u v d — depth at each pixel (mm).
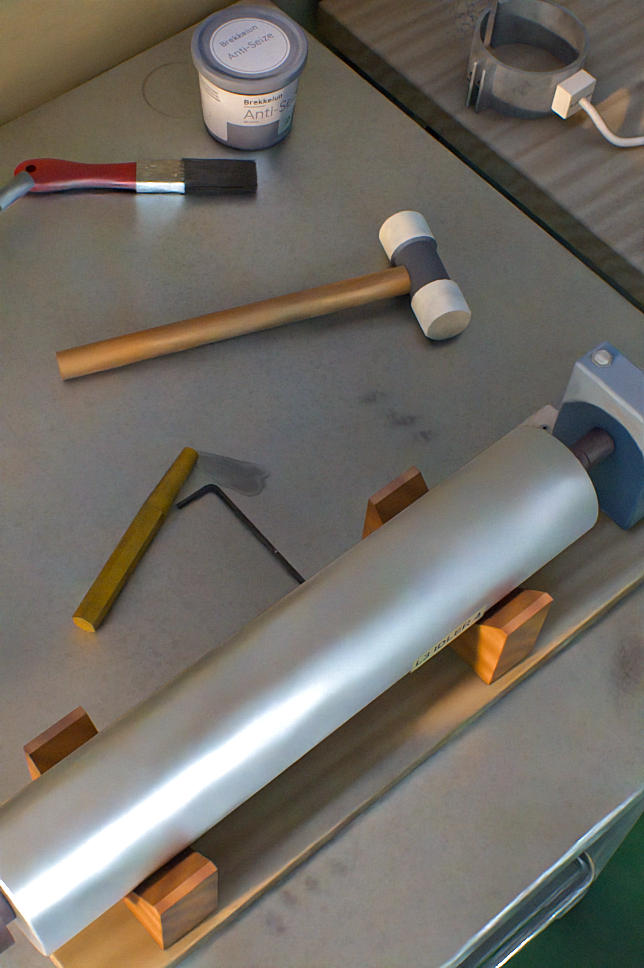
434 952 881
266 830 894
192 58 1153
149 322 1109
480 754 947
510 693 970
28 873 764
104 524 1018
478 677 955
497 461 916
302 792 908
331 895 895
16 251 1137
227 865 882
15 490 1027
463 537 882
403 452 1063
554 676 978
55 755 843
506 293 1144
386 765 920
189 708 815
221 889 874
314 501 1037
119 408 1068
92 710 947
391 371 1099
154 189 1169
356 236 1165
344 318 1122
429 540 879
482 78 1277
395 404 1084
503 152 1290
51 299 1115
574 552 1007
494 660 923
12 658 962
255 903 889
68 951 851
